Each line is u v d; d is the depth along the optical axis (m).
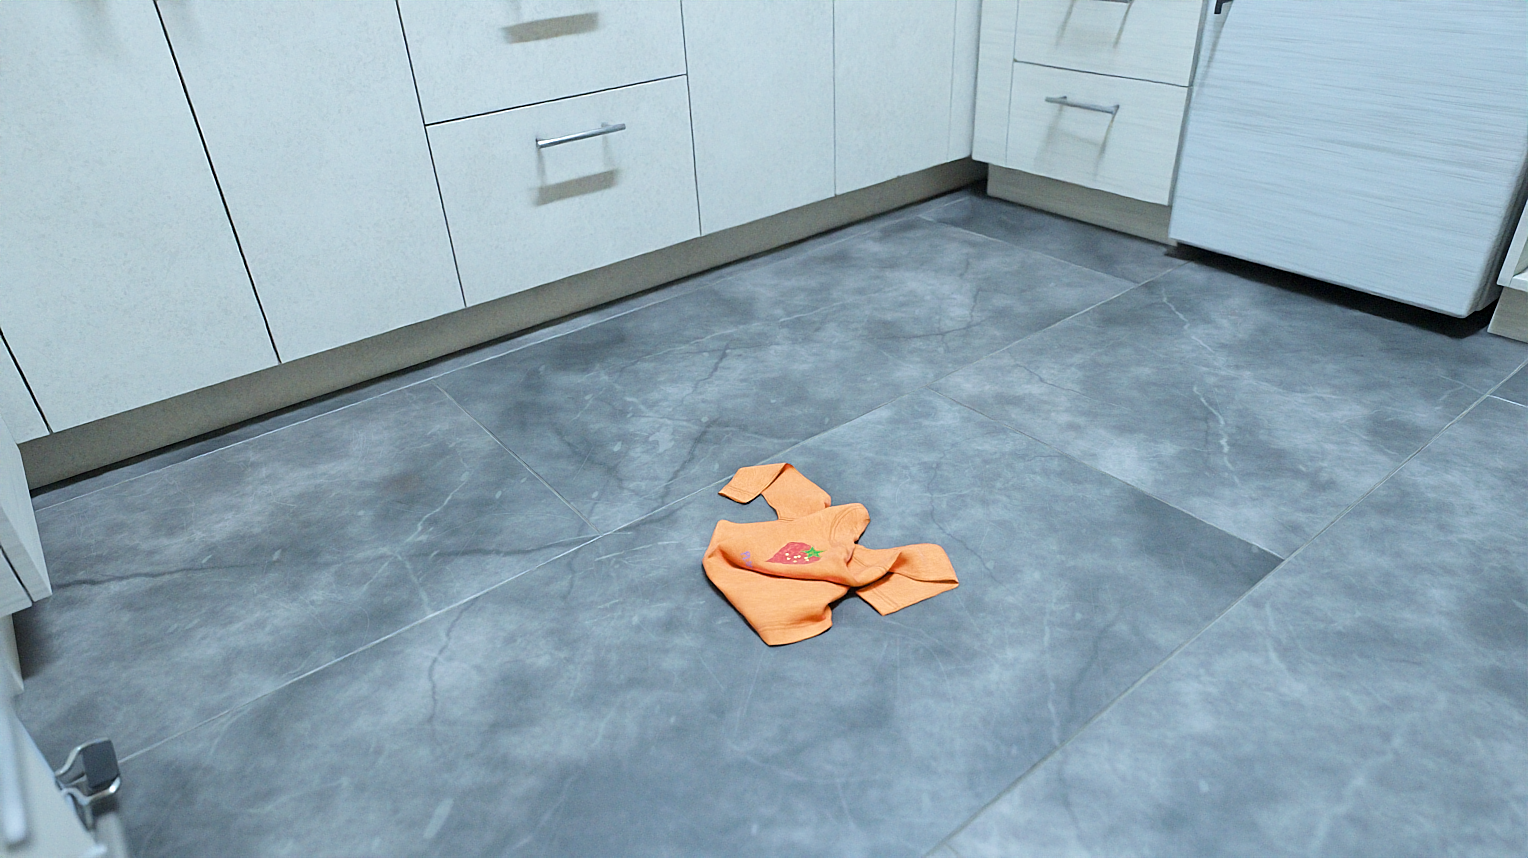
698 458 1.419
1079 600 1.120
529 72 1.588
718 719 0.992
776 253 2.119
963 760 0.933
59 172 1.253
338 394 1.645
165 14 1.258
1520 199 1.532
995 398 1.530
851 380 1.603
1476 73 1.464
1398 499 1.256
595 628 1.117
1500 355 1.574
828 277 1.988
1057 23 2.006
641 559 1.222
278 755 0.978
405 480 1.405
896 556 1.161
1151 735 0.949
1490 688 0.980
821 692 1.017
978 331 1.739
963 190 2.436
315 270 1.498
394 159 1.508
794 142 1.989
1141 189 1.990
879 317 1.810
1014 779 0.912
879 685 1.021
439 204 1.579
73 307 1.320
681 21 1.724
